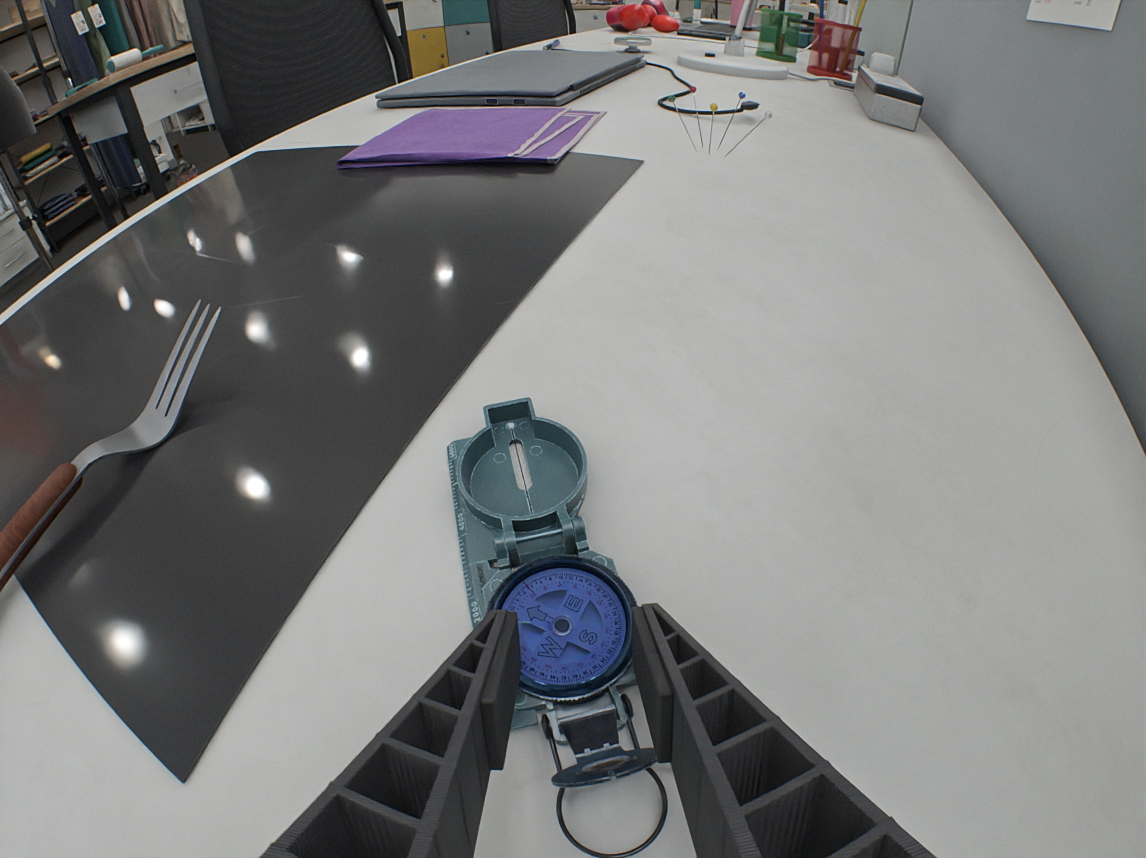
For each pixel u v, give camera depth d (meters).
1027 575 0.108
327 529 0.123
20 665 0.086
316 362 0.169
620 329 0.180
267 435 0.146
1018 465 0.134
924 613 0.105
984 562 0.112
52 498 0.111
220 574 0.112
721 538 0.123
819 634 0.104
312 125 0.453
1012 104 0.280
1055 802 0.067
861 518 0.125
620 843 0.077
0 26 1.441
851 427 0.147
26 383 0.172
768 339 0.176
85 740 0.078
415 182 0.286
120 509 0.124
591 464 0.139
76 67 1.239
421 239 0.230
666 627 0.083
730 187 0.277
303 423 0.149
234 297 0.205
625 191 0.268
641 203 0.257
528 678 0.091
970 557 0.114
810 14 5.206
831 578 0.114
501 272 0.205
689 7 5.513
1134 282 0.153
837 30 0.634
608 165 0.295
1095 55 0.165
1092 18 0.159
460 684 0.066
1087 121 0.184
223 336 0.184
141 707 0.085
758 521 0.126
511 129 0.350
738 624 0.107
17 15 1.426
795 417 0.150
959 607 0.105
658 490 0.133
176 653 0.096
